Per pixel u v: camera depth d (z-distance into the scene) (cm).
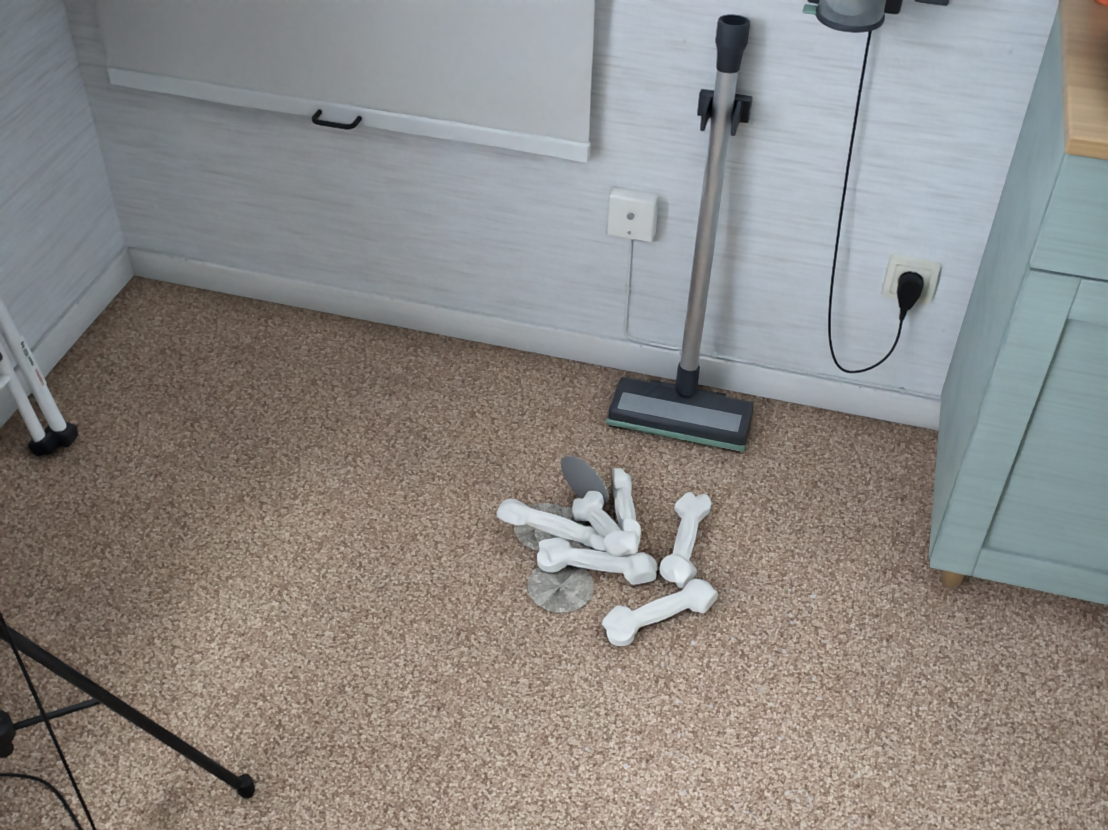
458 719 178.6
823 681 184.4
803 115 192.7
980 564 185.2
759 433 222.5
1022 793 171.6
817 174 198.5
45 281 226.1
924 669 186.3
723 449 219.3
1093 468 169.3
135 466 213.8
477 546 202.2
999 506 178.0
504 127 204.2
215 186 233.1
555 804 169.2
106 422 221.5
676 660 186.7
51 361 230.6
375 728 177.3
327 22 200.4
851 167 196.2
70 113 223.6
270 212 233.7
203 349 236.4
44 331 228.8
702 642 189.1
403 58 200.9
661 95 196.9
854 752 175.8
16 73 207.2
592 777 172.2
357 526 204.8
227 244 241.7
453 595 194.8
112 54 215.6
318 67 206.3
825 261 208.5
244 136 223.8
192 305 246.0
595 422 223.8
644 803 169.5
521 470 214.8
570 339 232.6
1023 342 158.6
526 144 204.4
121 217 244.6
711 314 221.8
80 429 220.1
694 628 191.0
